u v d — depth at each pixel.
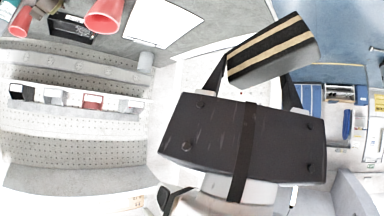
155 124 1.018
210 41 0.505
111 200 0.515
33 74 0.329
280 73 0.133
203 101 0.102
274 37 0.119
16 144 0.228
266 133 0.082
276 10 0.976
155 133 1.021
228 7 0.294
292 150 0.073
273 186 0.069
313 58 0.096
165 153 0.085
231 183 0.069
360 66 1.018
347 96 2.015
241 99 0.465
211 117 0.094
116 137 0.744
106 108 0.694
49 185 0.304
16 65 0.214
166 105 1.084
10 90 0.157
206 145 0.084
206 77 0.591
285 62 0.113
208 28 0.415
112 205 0.514
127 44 0.561
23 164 0.248
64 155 0.489
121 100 0.691
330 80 2.155
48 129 0.423
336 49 1.086
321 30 0.936
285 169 0.067
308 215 1.489
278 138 0.079
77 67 0.509
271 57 0.121
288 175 0.065
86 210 0.562
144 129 0.889
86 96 0.470
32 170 0.281
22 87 0.216
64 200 0.306
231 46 0.521
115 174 0.665
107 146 0.699
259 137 0.082
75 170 0.520
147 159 0.971
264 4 0.245
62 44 0.441
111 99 0.714
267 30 0.128
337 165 2.049
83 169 0.568
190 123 0.094
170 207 0.079
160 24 0.401
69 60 0.468
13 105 0.223
